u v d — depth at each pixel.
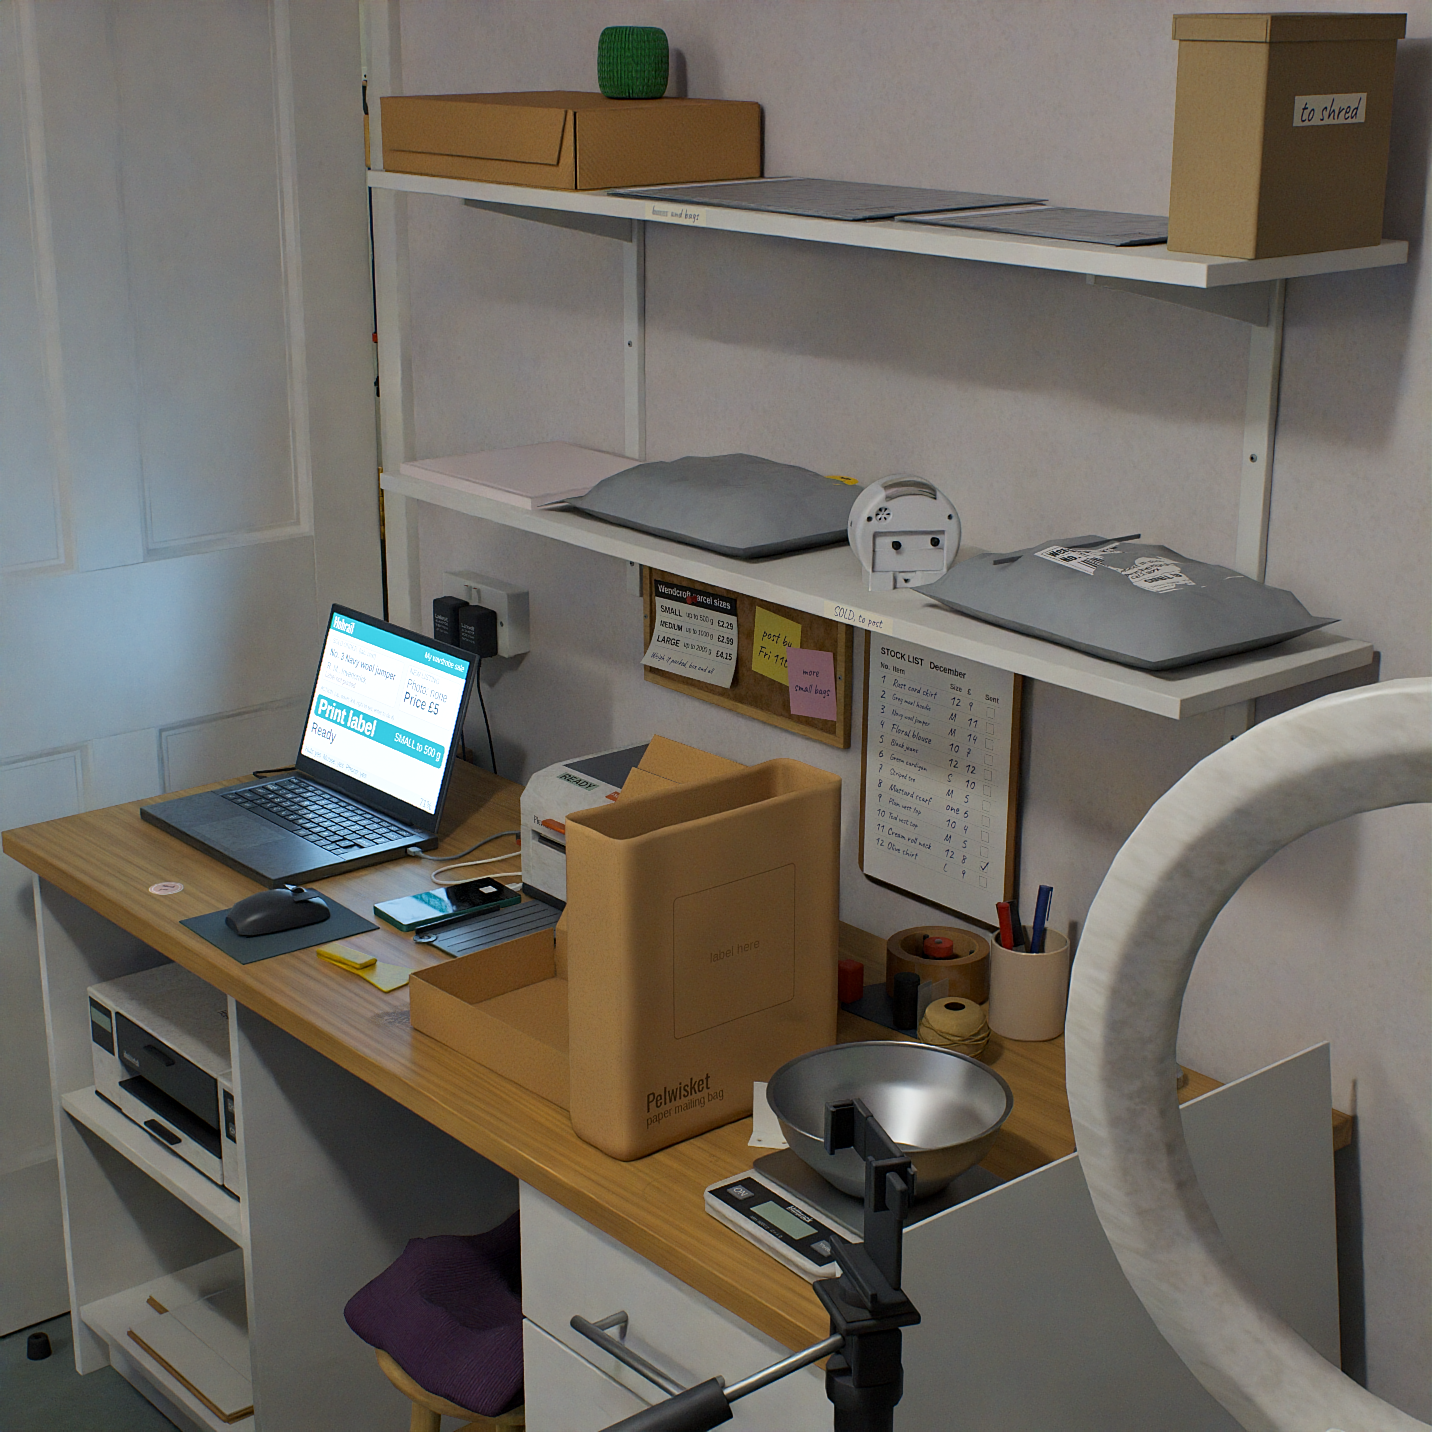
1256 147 1.791
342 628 3.003
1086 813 2.362
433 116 2.521
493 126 2.445
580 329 2.847
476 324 3.011
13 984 3.082
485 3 2.868
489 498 2.612
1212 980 2.277
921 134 2.359
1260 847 0.776
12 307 2.873
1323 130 1.833
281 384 3.134
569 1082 2.157
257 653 3.190
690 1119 2.111
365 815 2.889
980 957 2.380
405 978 2.453
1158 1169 0.830
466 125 2.480
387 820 2.871
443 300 3.058
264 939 2.553
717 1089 2.126
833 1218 1.927
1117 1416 1.983
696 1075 2.105
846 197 2.246
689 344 2.696
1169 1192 0.830
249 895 2.681
